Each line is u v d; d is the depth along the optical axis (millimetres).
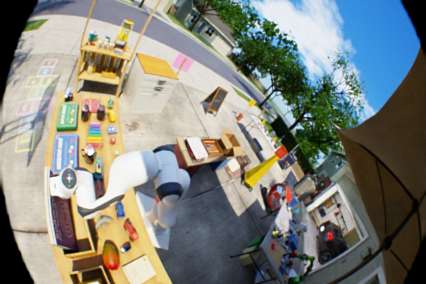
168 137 2558
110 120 994
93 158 701
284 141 11516
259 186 4018
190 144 2025
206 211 2196
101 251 477
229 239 2140
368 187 822
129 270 526
